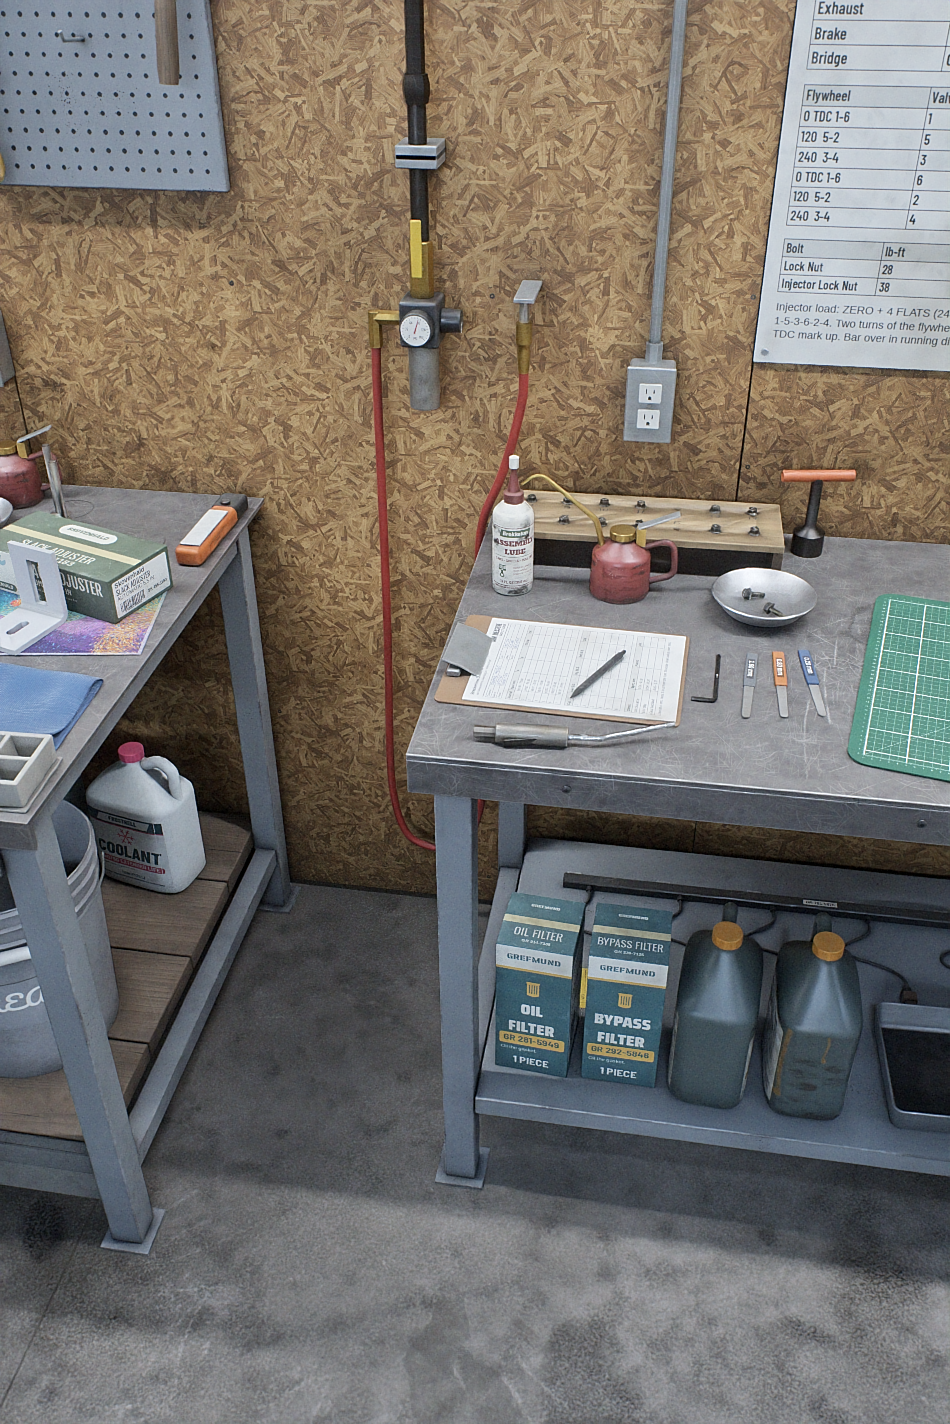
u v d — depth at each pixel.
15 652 1.715
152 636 1.763
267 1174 2.071
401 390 2.003
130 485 2.183
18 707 1.606
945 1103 1.915
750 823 1.501
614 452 2.003
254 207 1.878
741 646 1.734
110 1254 1.953
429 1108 2.179
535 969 1.842
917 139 1.678
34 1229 1.989
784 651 1.723
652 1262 1.938
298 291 1.939
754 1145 1.886
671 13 1.647
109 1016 2.062
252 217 1.887
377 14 1.704
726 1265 1.933
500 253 1.857
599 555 1.817
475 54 1.712
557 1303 1.883
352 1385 1.783
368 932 2.539
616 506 1.969
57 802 1.554
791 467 1.968
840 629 1.772
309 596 2.252
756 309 1.842
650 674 1.665
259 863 2.474
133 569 1.788
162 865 2.302
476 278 1.883
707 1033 1.821
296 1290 1.902
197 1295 1.896
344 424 2.052
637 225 1.803
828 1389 1.776
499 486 1.969
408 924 2.558
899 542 1.998
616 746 1.539
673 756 1.522
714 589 1.802
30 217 1.943
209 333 2.002
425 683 2.318
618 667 1.680
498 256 1.859
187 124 1.808
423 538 2.147
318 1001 2.386
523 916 1.877
